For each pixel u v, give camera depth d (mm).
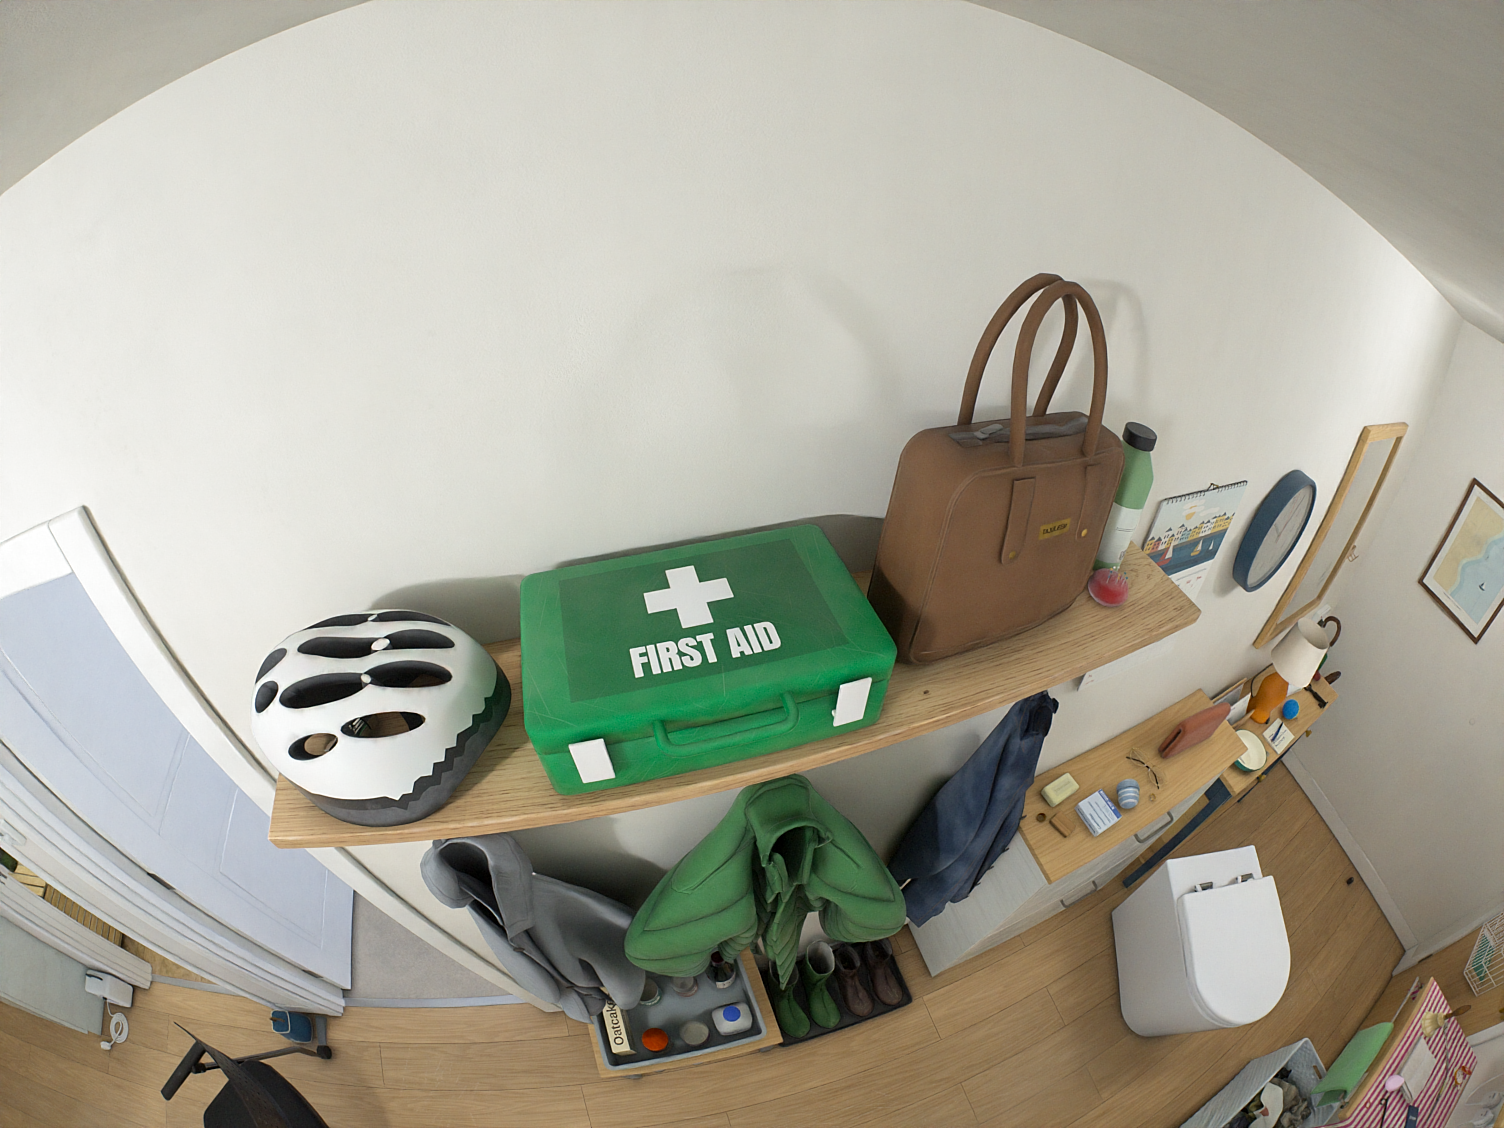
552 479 476
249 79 204
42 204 159
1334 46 115
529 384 422
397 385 387
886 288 452
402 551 470
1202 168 425
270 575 436
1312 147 317
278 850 1424
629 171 347
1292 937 1404
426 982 1590
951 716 490
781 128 351
